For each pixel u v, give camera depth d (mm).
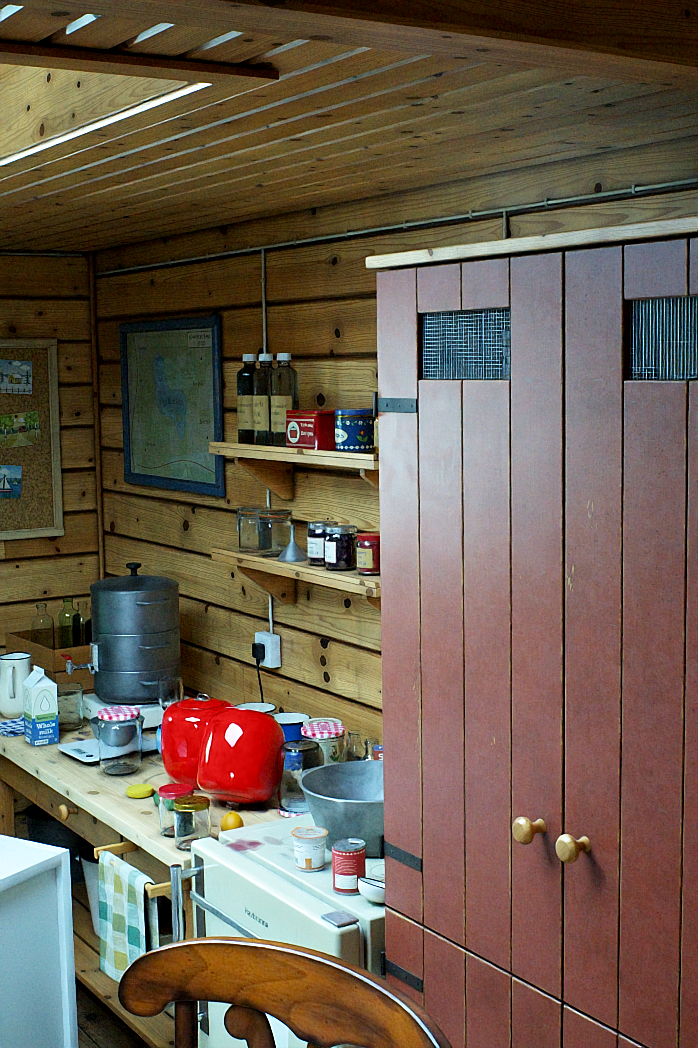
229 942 2002
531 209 2823
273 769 3118
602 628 1874
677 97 2063
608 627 1864
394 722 2311
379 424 2284
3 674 3996
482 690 2105
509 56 1233
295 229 3560
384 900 2430
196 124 2240
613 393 1824
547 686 1978
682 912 1786
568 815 1960
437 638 2192
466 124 2282
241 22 1095
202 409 4046
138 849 3144
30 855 2976
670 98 2070
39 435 4600
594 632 1888
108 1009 3954
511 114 2194
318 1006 1928
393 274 2219
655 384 1759
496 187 2883
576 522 1902
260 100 2045
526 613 2005
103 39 1642
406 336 2202
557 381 1913
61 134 2288
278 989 1968
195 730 3243
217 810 3145
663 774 1797
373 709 3441
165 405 4250
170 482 4233
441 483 2154
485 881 2133
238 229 3809
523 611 2011
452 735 2177
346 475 3455
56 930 3012
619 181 2585
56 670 4228
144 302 4344
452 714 2173
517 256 1965
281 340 3660
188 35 1631
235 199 3265
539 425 1952
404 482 2236
